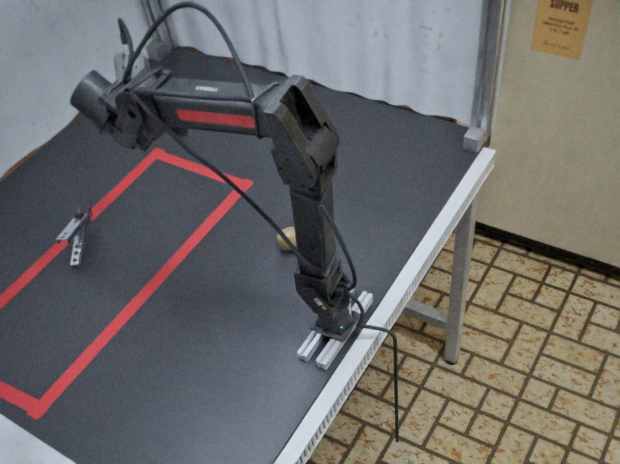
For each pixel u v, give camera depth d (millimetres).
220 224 1400
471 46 1401
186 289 1300
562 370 2223
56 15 1503
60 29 1525
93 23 1588
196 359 1203
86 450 1108
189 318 1259
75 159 1546
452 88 1507
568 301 2389
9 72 1442
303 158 855
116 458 1097
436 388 2207
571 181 2122
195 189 1466
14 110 1491
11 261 1367
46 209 1452
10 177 1520
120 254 1363
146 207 1441
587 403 2147
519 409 2147
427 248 1336
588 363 2234
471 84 1467
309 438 1104
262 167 1498
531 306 2384
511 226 2390
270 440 1102
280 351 1205
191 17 1708
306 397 1146
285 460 1083
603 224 2190
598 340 2286
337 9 1480
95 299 1297
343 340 1180
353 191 1438
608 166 2018
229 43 836
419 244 1344
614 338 2287
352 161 1495
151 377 1186
